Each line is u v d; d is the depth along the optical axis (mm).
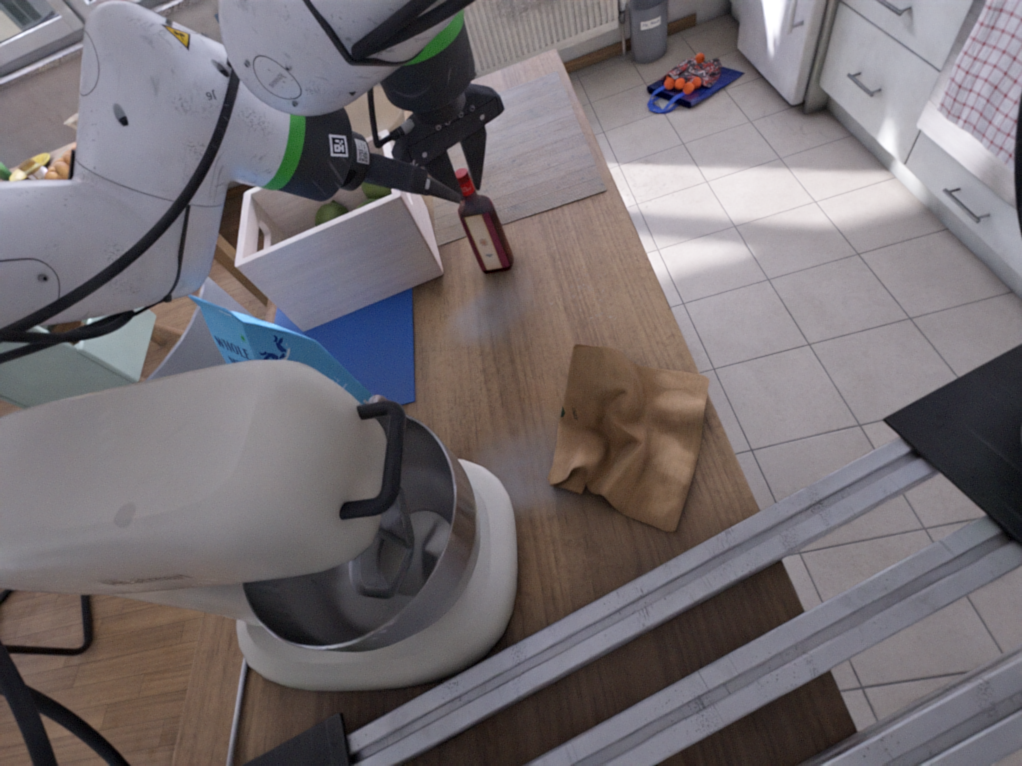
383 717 449
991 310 1424
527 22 2486
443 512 522
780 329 1582
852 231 1700
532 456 590
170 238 398
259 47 299
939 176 1503
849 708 1063
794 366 1503
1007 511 394
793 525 443
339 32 272
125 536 253
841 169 1860
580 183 831
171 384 300
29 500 281
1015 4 1075
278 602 416
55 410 320
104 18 330
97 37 332
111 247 349
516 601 508
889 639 1104
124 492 263
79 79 2516
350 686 483
